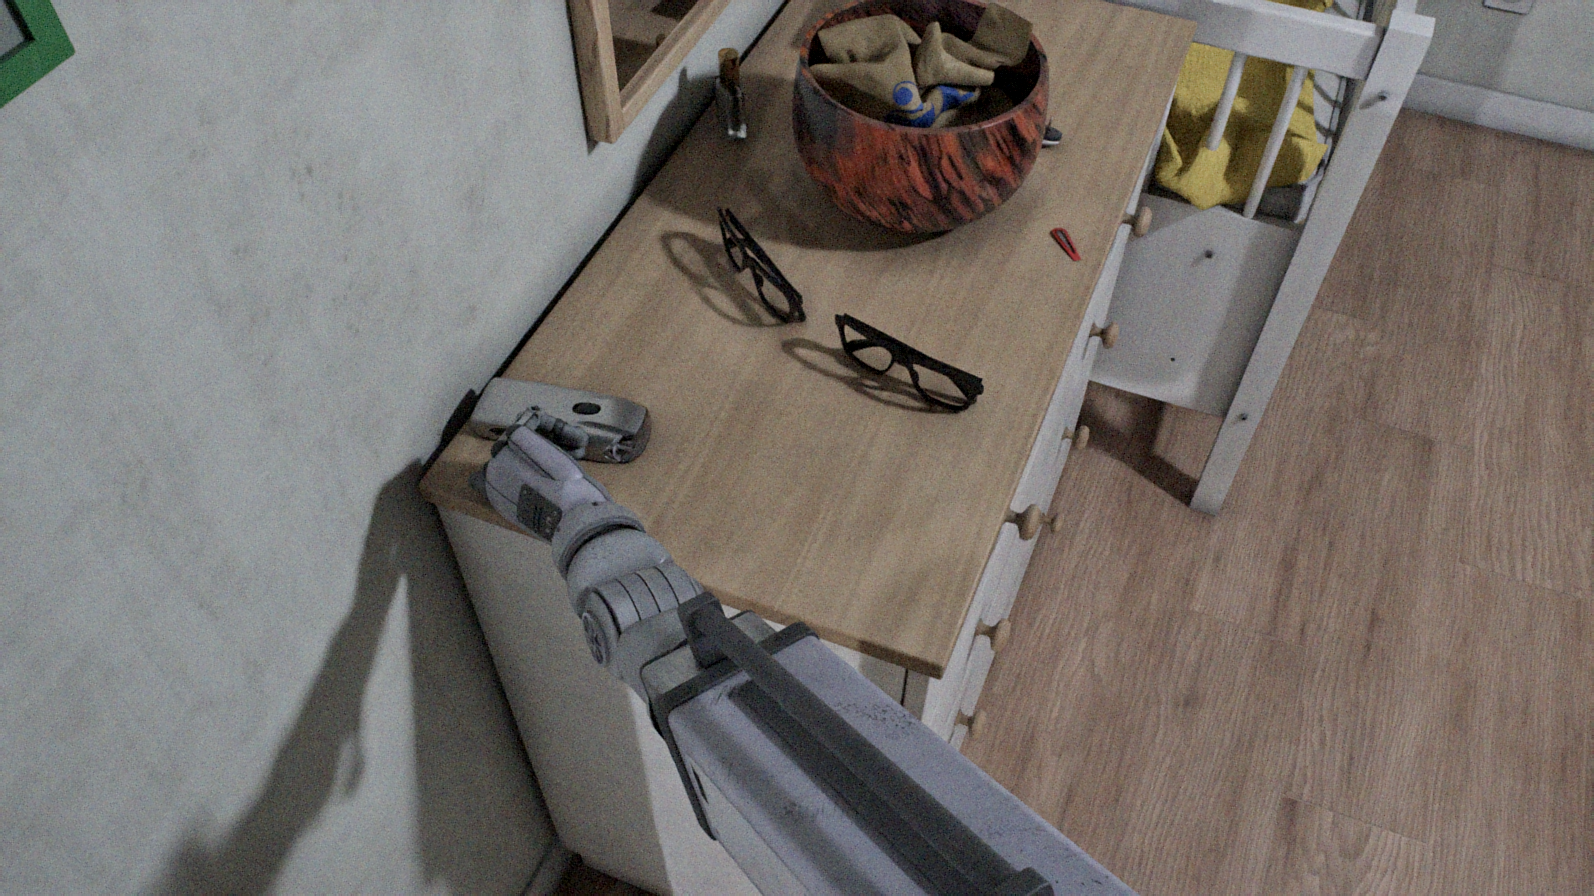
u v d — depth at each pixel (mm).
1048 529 2038
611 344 1104
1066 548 2015
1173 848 1711
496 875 1475
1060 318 1134
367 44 807
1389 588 1979
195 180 706
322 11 759
